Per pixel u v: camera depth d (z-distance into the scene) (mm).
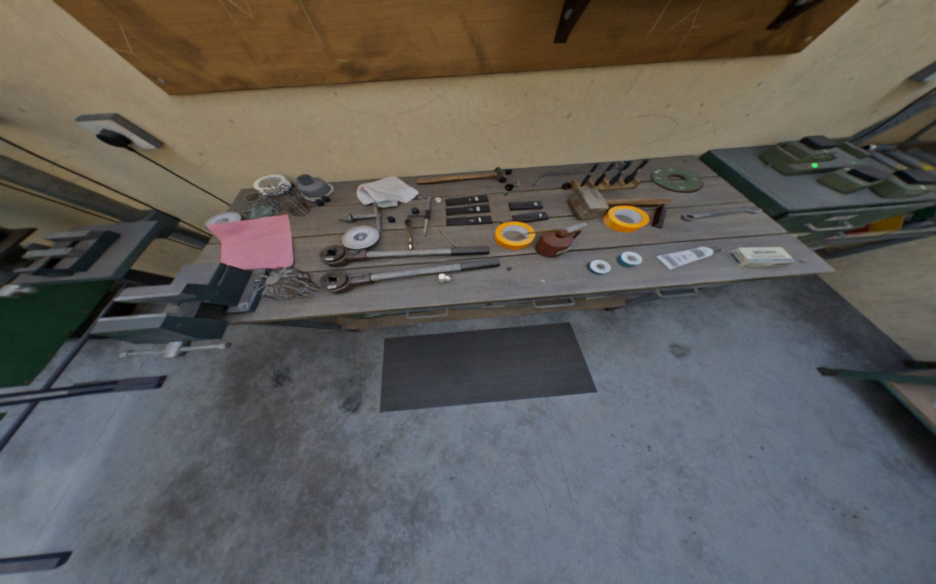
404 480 974
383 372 1209
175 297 413
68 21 394
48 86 480
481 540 874
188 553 878
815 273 556
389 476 983
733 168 748
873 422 1035
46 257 564
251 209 719
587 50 487
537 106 611
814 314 1314
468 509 921
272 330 1358
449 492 950
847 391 1103
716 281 545
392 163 758
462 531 888
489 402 1122
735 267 562
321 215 709
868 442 997
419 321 1168
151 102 525
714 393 1115
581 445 1021
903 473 941
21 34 404
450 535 883
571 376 1172
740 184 735
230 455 1039
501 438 1043
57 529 924
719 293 1403
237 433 1083
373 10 403
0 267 768
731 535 862
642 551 847
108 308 1205
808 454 982
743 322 1301
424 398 1137
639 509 906
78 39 416
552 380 1164
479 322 1347
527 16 427
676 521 886
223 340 1333
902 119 719
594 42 474
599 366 1197
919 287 1132
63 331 1067
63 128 563
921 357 1153
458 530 890
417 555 858
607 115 654
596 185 726
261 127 603
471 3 405
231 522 920
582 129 692
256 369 1240
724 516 889
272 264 604
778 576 806
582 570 826
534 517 903
